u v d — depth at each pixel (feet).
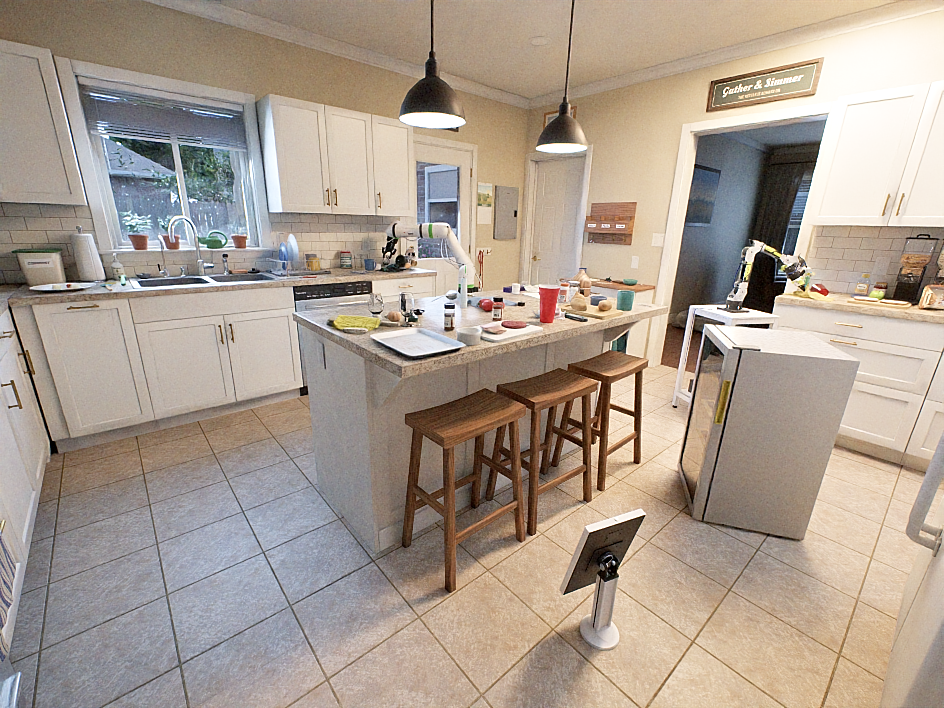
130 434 8.549
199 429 8.935
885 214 8.288
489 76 13.003
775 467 5.923
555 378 6.606
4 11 7.315
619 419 9.901
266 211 10.686
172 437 8.584
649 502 6.929
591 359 7.626
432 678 4.168
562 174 15.422
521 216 16.674
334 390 5.763
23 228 8.063
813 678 4.258
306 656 4.347
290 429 9.034
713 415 6.016
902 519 6.672
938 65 8.128
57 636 4.487
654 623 4.808
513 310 6.847
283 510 6.516
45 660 4.243
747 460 6.011
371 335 4.888
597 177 13.959
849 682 4.229
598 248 14.399
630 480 7.520
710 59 10.882
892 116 8.003
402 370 4.064
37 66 7.038
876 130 8.195
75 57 7.981
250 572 5.360
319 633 4.592
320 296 10.074
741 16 8.973
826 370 5.403
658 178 12.478
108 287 7.870
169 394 8.573
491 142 14.831
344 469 6.020
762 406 5.751
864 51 8.839
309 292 9.870
